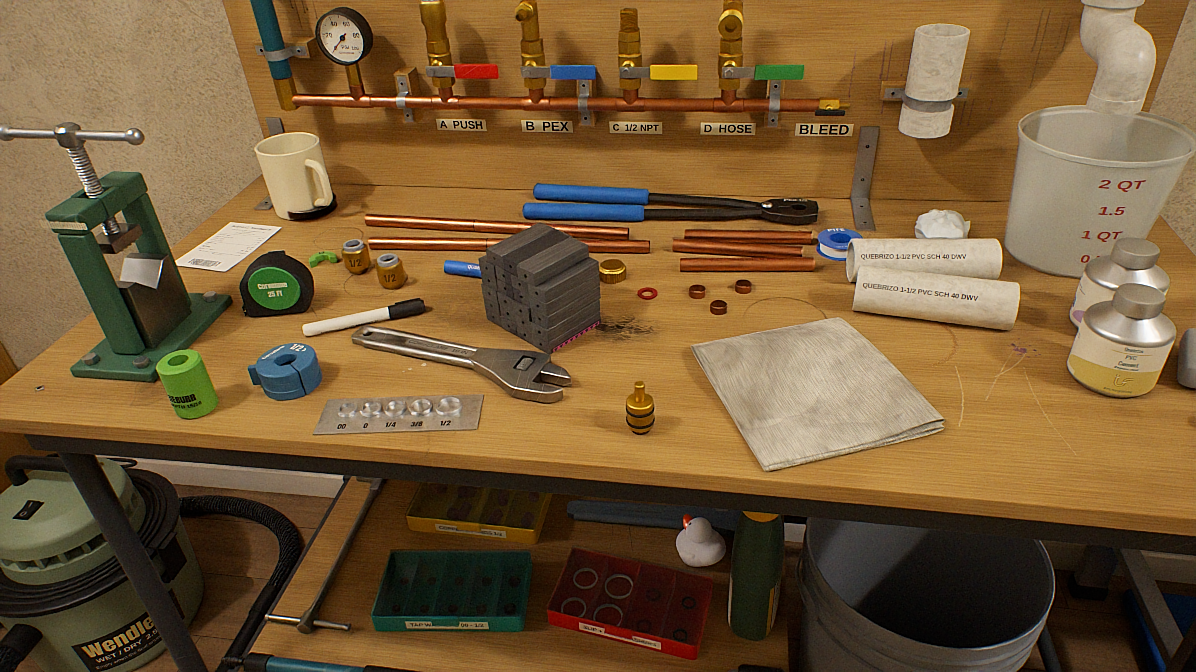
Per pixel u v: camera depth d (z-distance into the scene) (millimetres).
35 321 1583
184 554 1442
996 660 971
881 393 737
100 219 785
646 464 698
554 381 789
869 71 995
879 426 708
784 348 793
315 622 1210
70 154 772
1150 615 1198
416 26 1057
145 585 982
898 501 665
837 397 745
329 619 1230
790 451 693
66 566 1286
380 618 1189
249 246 1060
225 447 766
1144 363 711
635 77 971
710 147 1082
